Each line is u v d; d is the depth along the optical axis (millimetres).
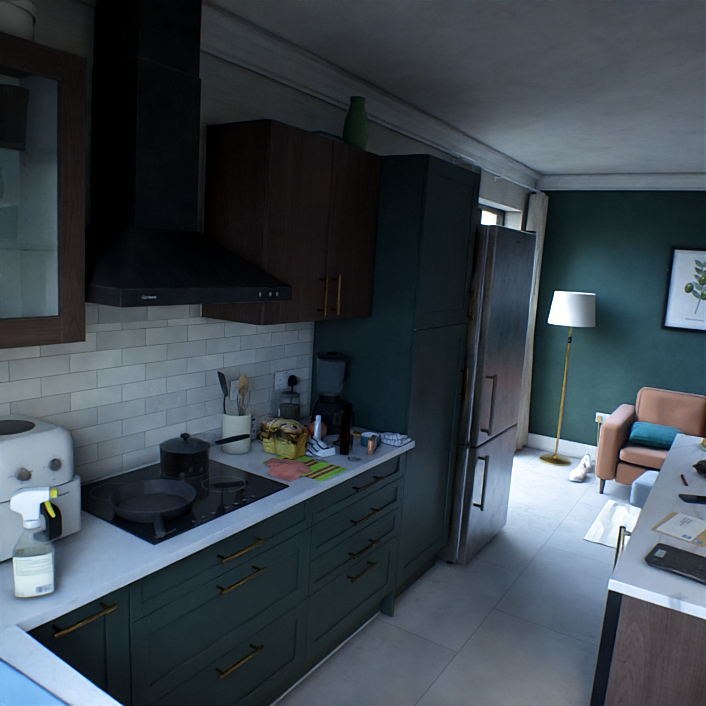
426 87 2981
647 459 4438
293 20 2215
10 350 1778
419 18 2128
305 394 3053
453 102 3228
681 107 2991
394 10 2072
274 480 2184
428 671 2537
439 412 3083
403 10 2067
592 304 5129
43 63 1417
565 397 5649
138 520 1752
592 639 2817
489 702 2367
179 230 1957
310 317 2448
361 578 2627
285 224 2242
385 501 2717
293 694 2353
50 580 1364
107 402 2088
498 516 3794
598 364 5453
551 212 5556
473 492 3339
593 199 5338
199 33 1923
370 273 2785
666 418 4888
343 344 2953
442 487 3255
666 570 1651
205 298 1776
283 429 2401
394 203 2721
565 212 5485
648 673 1568
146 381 2216
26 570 1333
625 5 1895
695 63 2357
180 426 2384
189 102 1924
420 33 2270
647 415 4963
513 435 3819
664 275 5078
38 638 1350
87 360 2000
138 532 1703
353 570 2541
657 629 1546
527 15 2036
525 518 4183
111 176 1865
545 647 2741
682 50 2233
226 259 1988
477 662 2613
